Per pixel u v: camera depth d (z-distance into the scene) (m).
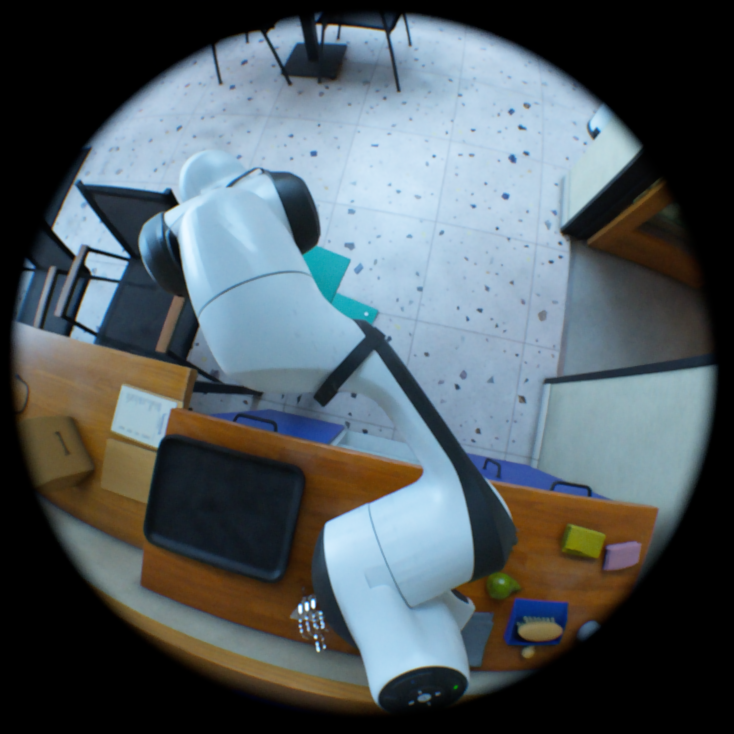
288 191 0.329
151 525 0.693
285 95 1.882
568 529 0.677
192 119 1.891
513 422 1.590
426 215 1.740
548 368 1.616
